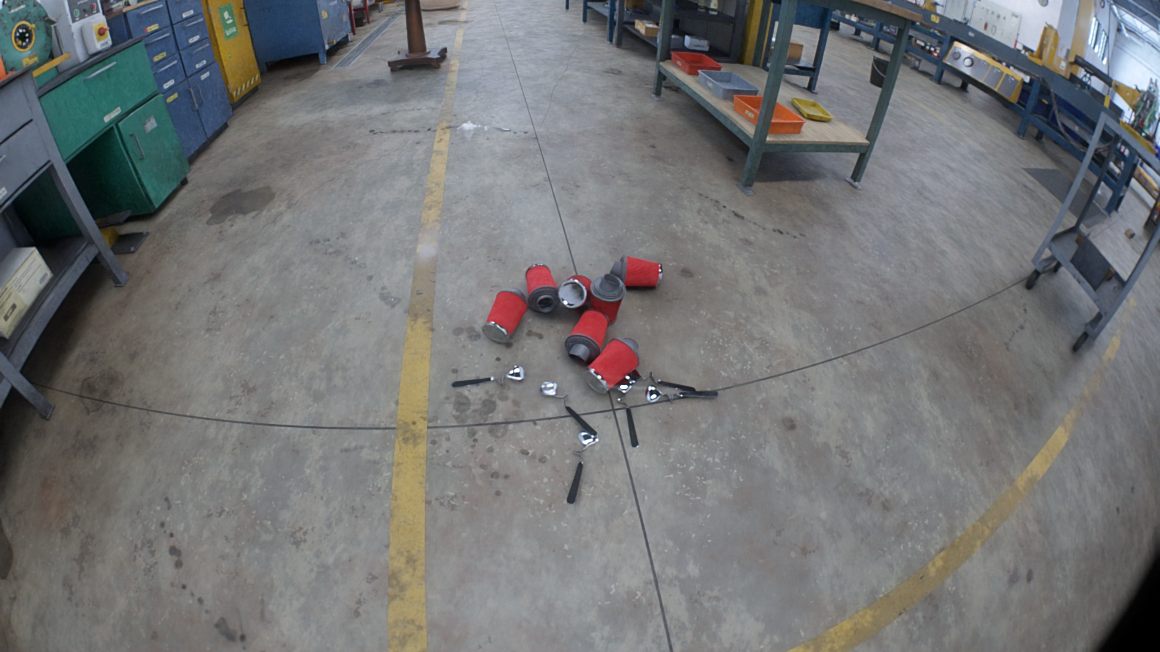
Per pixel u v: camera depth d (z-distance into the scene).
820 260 1.225
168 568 0.486
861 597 0.434
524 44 3.497
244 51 2.617
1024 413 0.591
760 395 0.862
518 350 1.010
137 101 1.315
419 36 2.886
